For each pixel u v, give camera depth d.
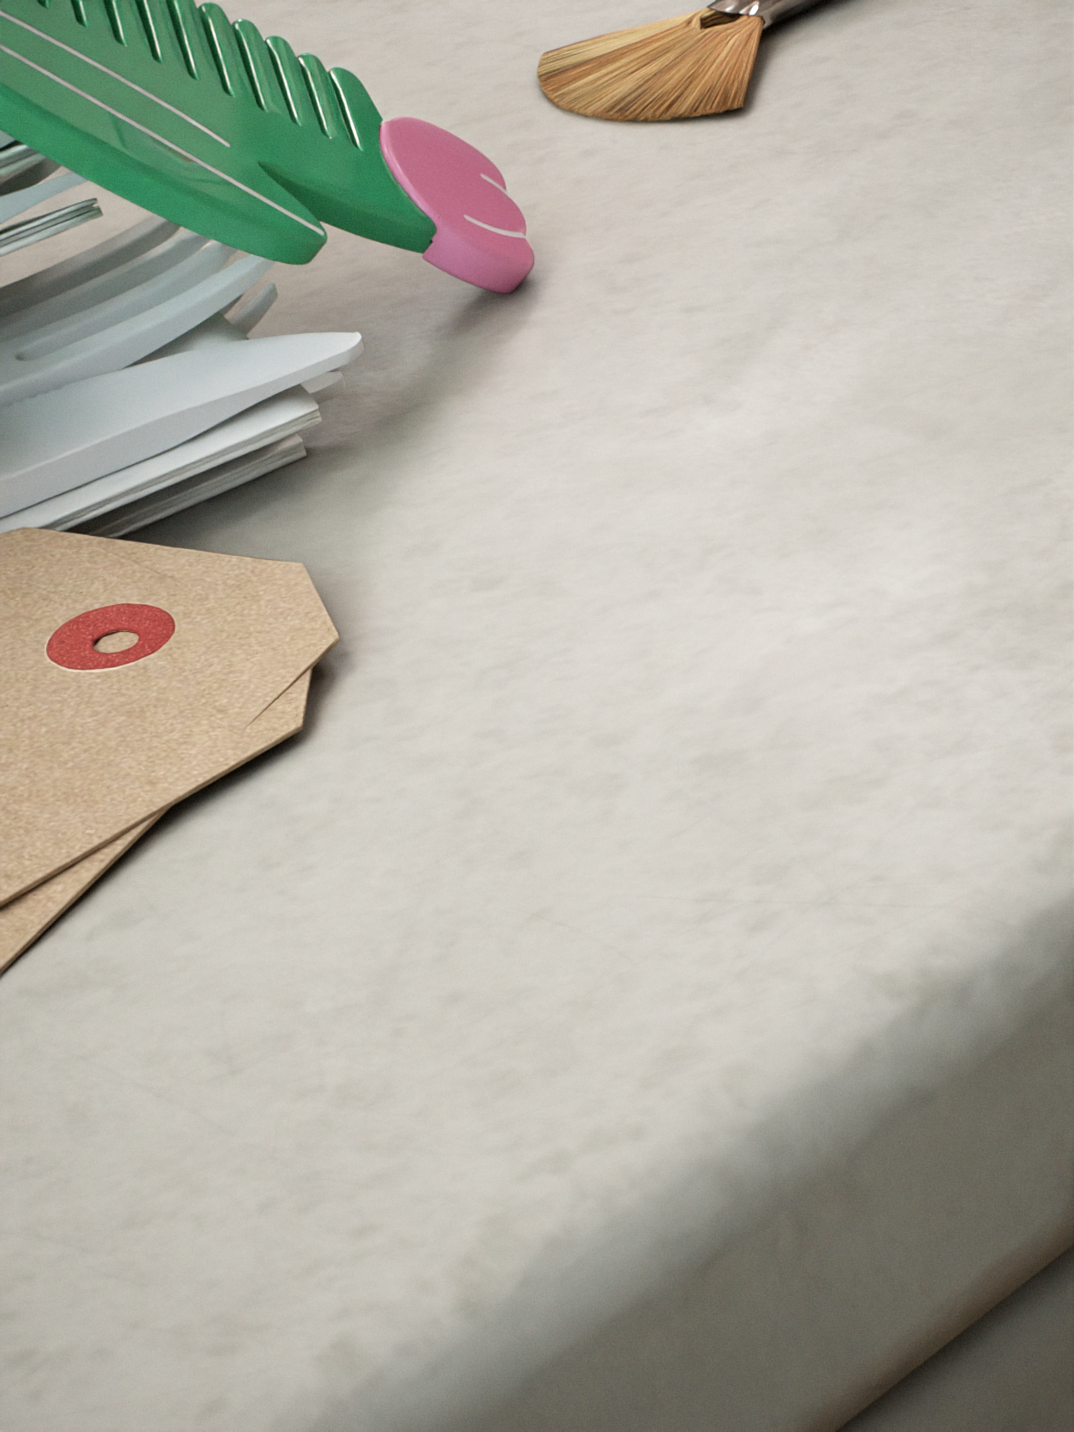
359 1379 0.260
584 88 0.474
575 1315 0.266
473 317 0.420
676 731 0.326
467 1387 0.261
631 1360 0.269
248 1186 0.281
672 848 0.309
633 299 0.413
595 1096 0.280
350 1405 0.258
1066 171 0.416
